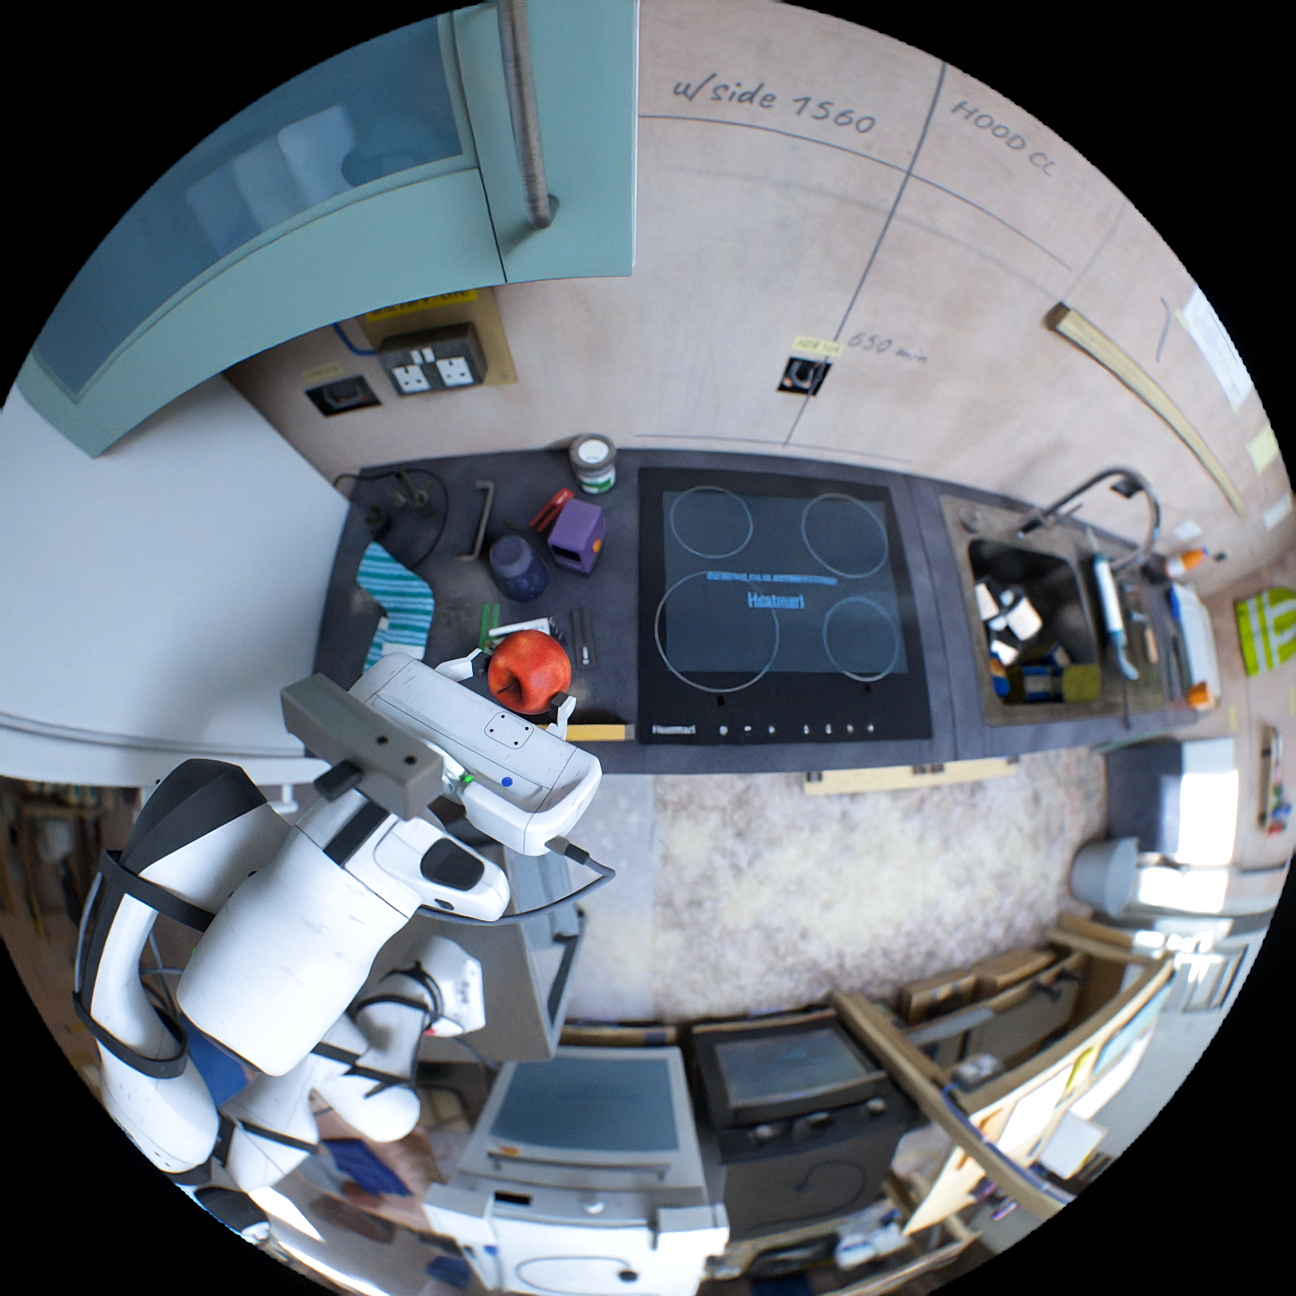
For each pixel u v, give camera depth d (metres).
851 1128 0.626
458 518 0.689
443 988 0.570
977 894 1.367
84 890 1.116
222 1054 0.593
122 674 0.276
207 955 0.108
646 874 1.407
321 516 0.651
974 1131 0.416
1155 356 0.206
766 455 0.723
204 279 0.100
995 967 1.200
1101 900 1.092
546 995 1.303
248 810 0.193
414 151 0.086
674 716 0.613
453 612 0.652
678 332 0.478
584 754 0.270
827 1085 0.778
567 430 0.677
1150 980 0.492
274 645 0.558
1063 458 0.555
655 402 0.613
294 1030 0.115
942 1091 0.627
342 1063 0.310
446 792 0.253
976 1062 0.637
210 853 0.159
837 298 0.392
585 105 0.076
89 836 1.251
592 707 0.621
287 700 0.154
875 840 1.429
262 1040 0.100
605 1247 0.366
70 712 0.194
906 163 0.177
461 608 0.653
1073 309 0.246
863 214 0.265
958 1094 0.572
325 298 0.156
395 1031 0.421
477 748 0.255
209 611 0.419
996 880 1.376
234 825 0.179
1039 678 0.683
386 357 0.430
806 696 0.621
